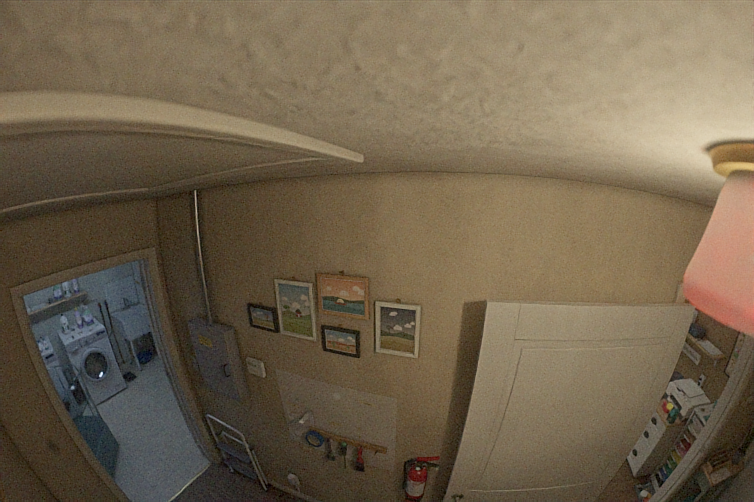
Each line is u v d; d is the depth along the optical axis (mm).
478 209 944
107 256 1215
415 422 1235
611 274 820
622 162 355
